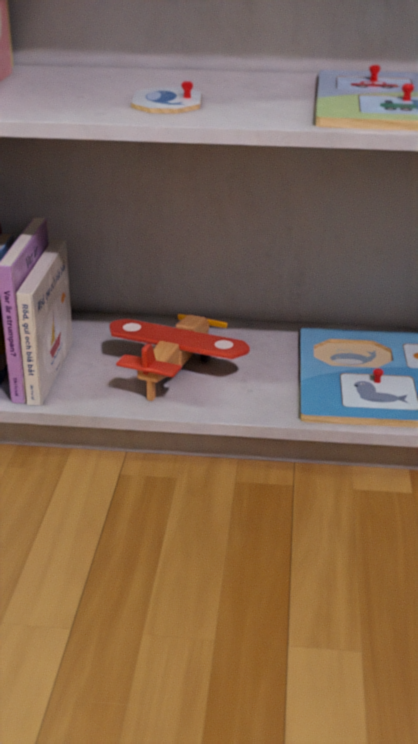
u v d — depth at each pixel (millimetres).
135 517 1025
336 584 934
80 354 1208
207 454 1124
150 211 1239
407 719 791
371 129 909
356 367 1163
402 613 899
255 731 779
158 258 1270
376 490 1070
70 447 1139
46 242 1154
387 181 1189
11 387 1093
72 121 928
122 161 1211
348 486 1076
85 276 1293
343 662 845
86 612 898
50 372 1127
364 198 1202
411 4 1087
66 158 1216
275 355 1209
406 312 1271
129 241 1262
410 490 1071
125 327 1170
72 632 875
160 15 1121
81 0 1122
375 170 1184
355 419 1063
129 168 1214
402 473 1099
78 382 1145
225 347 1125
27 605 906
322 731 779
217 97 1019
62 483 1078
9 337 1061
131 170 1215
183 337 1148
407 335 1239
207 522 1018
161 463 1114
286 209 1219
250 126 916
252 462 1117
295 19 1108
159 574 945
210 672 834
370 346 1224
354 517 1027
